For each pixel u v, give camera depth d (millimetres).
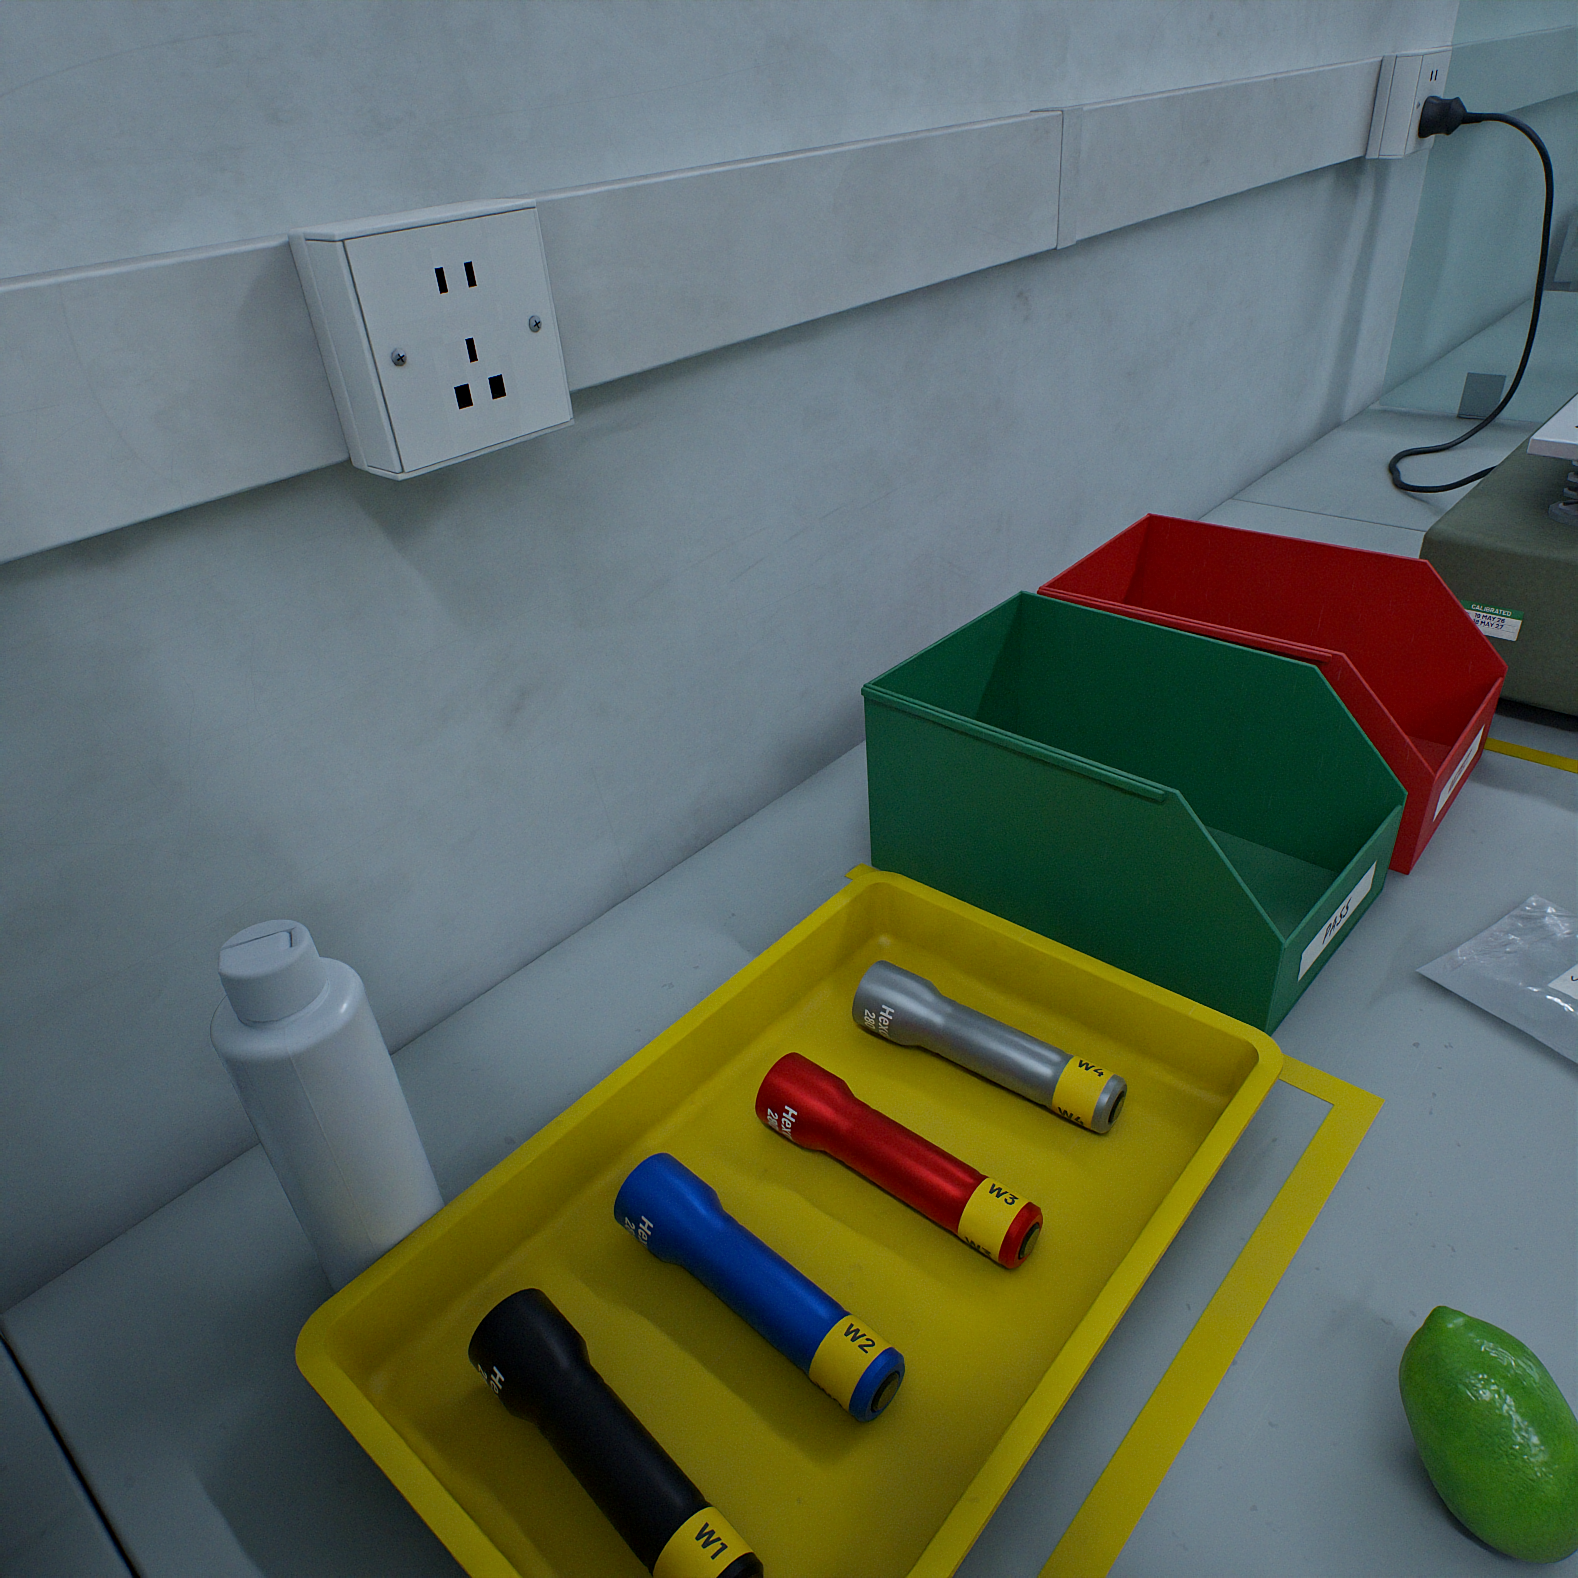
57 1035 463
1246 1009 524
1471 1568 348
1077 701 698
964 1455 383
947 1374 406
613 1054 557
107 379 381
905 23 635
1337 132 1046
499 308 440
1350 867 545
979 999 564
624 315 527
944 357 757
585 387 525
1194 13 850
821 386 678
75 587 417
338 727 513
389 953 574
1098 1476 378
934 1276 439
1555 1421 334
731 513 655
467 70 463
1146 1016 511
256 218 422
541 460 548
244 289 404
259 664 477
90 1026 472
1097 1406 397
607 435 573
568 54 493
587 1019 579
